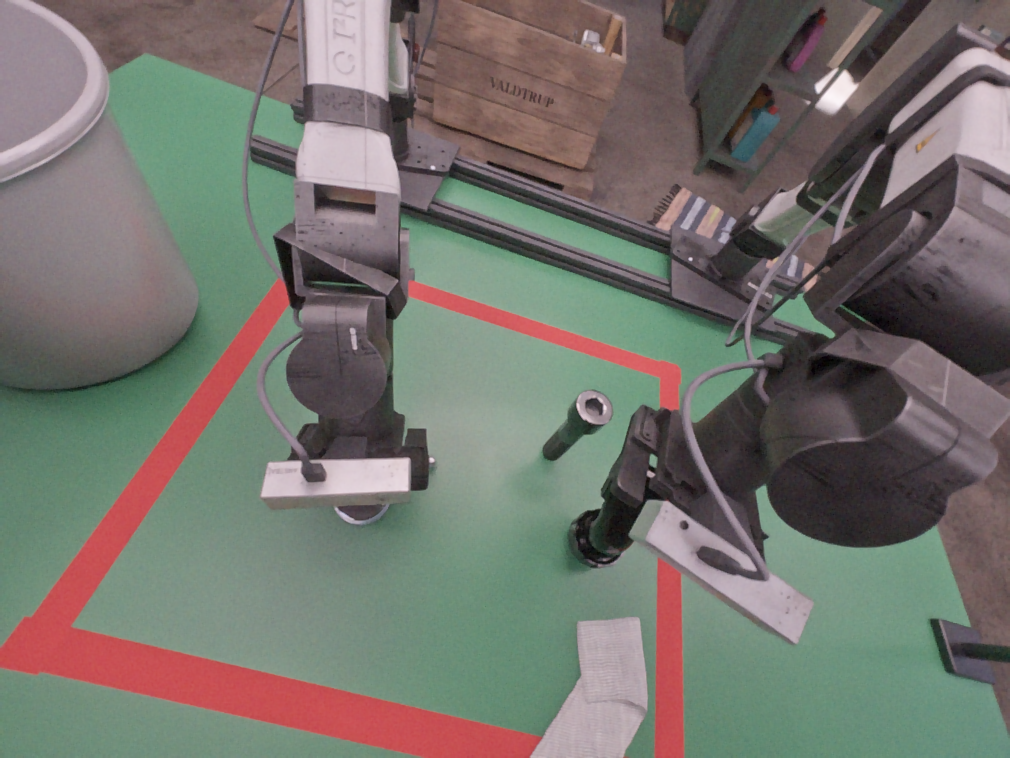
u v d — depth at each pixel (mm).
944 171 182
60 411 395
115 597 338
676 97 2948
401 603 385
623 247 734
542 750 353
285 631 354
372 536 407
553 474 486
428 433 473
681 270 682
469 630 387
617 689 384
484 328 568
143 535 363
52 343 342
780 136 3056
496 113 1712
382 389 243
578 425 386
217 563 366
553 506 466
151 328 406
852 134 324
